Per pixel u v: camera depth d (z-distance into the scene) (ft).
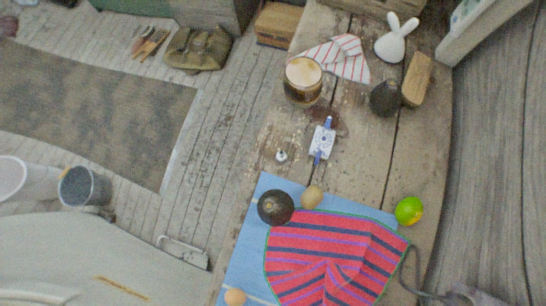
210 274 3.814
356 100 1.919
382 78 1.969
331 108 1.902
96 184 4.022
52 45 5.575
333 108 1.903
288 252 1.654
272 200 1.393
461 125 1.857
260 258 1.648
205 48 5.388
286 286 1.595
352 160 1.810
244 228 1.699
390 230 1.679
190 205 4.578
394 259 1.626
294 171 1.795
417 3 1.725
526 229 1.061
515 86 1.341
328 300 1.513
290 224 1.697
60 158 4.804
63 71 5.365
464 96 1.883
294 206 1.592
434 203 1.723
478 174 1.475
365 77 1.961
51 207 4.531
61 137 4.918
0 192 4.178
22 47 5.528
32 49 5.521
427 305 1.545
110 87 5.217
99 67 5.378
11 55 5.462
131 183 4.675
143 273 2.628
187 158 4.789
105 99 5.141
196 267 3.897
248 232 1.692
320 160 1.811
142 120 4.986
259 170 1.798
